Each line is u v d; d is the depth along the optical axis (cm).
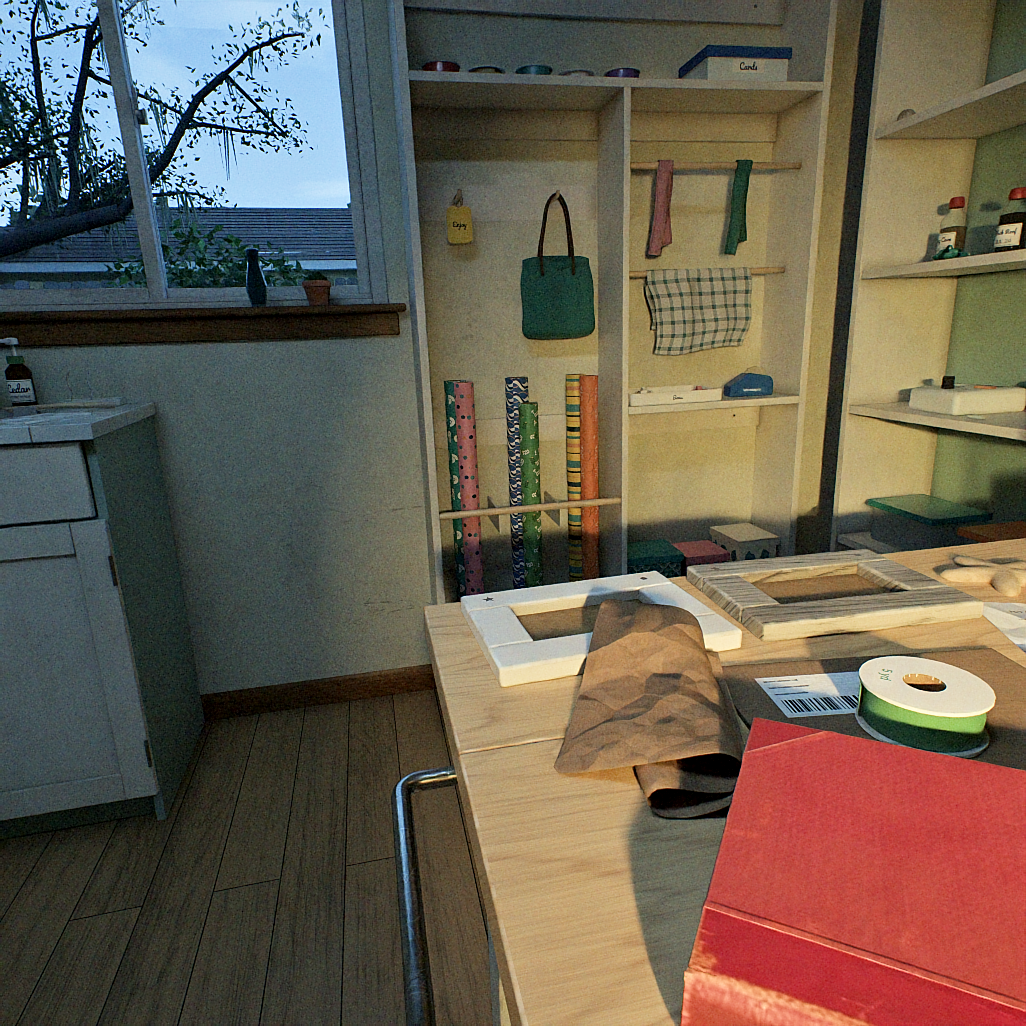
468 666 52.5
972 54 162.9
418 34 163.5
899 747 34.2
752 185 188.7
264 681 193.8
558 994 26.7
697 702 42.0
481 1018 107.1
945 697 39.9
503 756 41.4
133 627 143.8
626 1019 25.7
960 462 179.9
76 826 153.1
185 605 184.1
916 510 169.2
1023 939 23.8
